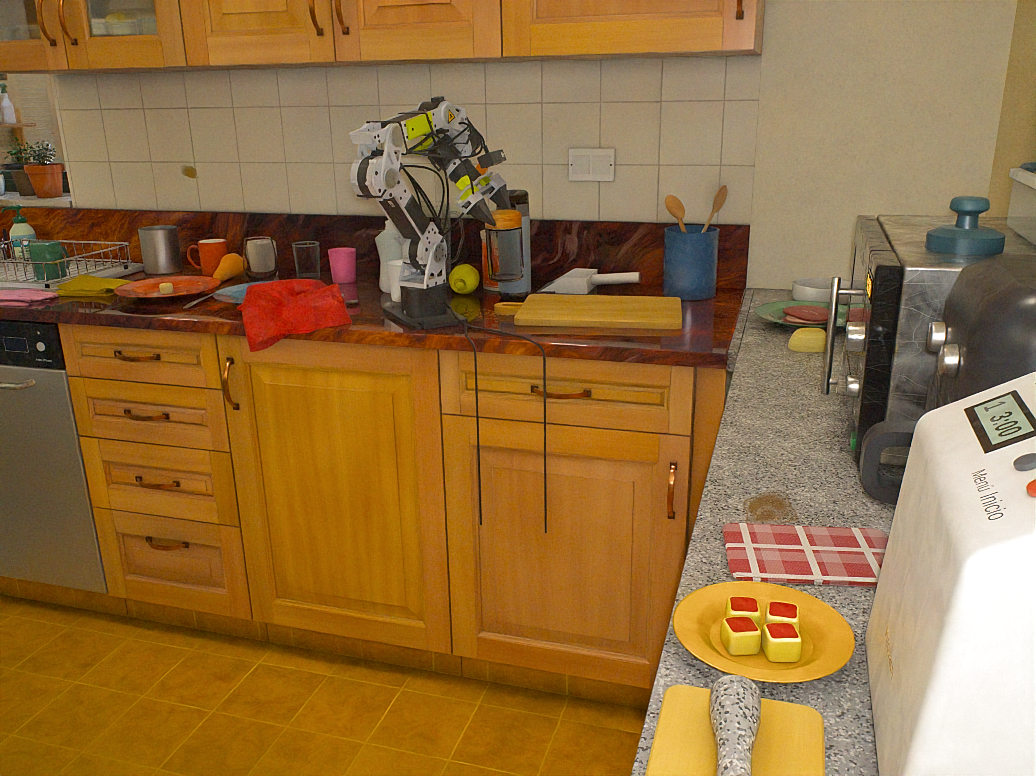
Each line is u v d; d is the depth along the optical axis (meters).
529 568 2.014
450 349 1.878
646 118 2.200
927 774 0.542
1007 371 0.788
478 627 2.110
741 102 2.125
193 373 2.117
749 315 1.992
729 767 0.620
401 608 2.163
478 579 2.069
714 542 1.007
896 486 0.965
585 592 1.991
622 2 1.840
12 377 2.285
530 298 2.113
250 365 2.073
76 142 2.708
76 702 2.170
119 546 2.370
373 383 1.989
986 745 0.525
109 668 2.296
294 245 2.586
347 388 2.009
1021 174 1.264
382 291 2.299
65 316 2.153
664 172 2.228
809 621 0.836
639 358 1.762
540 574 2.010
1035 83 1.948
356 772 1.930
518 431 1.912
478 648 2.126
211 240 2.558
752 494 1.123
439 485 2.014
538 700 2.146
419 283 1.959
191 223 2.665
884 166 2.087
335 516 2.128
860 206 2.130
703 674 0.781
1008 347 0.784
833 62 2.051
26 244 2.772
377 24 2.007
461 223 2.415
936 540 0.574
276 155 2.526
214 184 2.614
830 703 0.742
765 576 0.921
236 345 2.056
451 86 2.318
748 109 2.126
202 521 2.263
